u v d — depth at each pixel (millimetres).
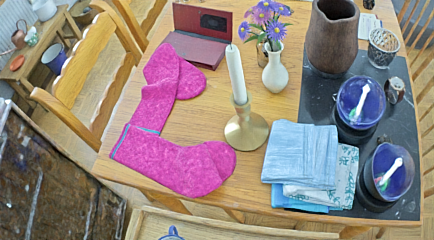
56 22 1762
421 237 1007
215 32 775
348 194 503
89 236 1022
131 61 1039
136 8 2295
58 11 1800
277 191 533
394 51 581
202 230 523
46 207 802
